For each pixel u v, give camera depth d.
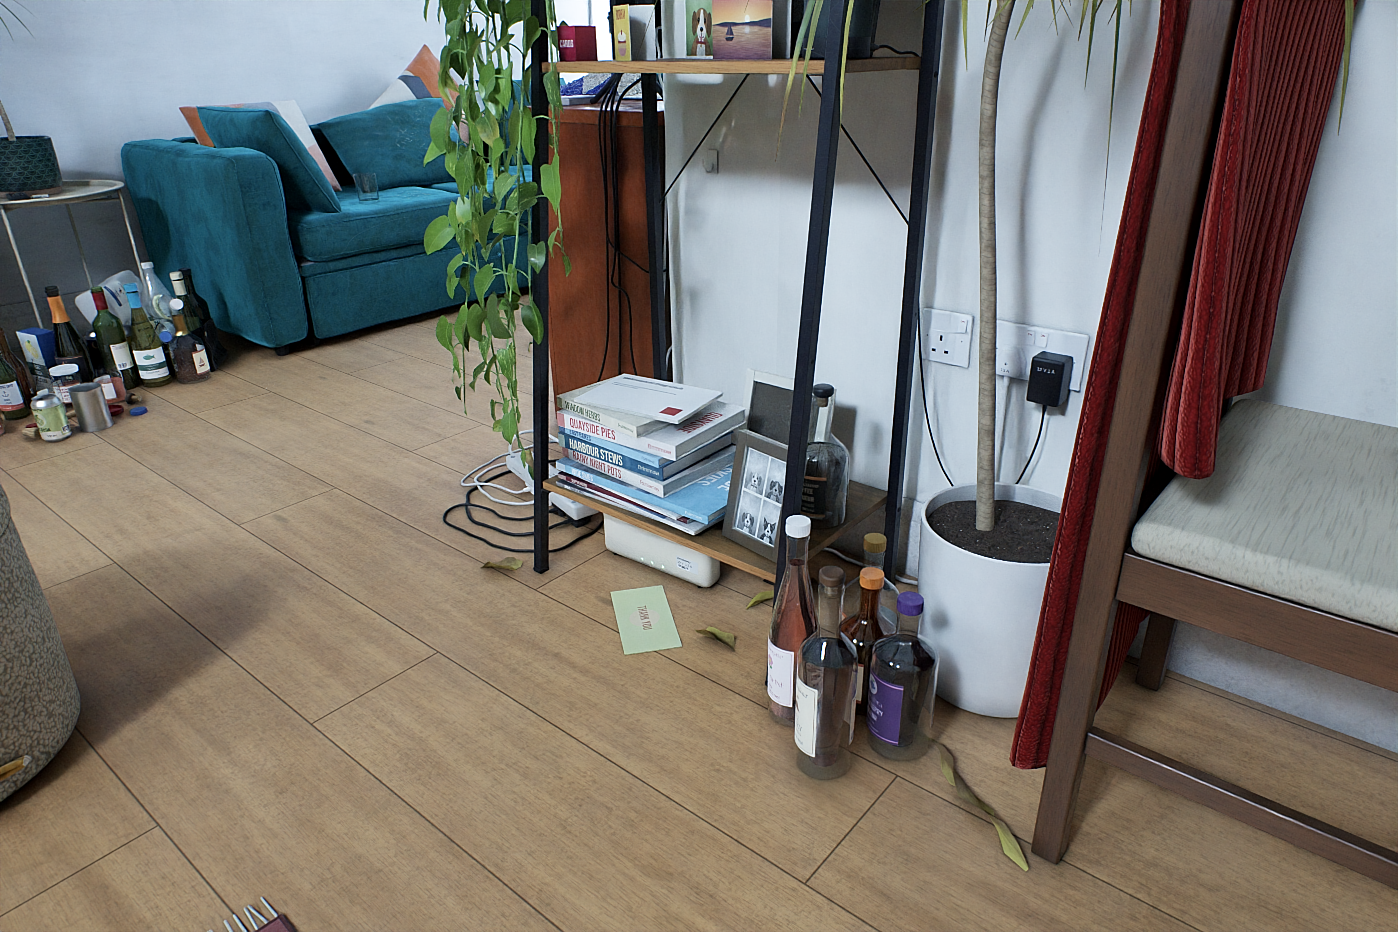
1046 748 1.055
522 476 1.998
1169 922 1.009
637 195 1.920
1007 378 1.412
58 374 2.497
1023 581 1.196
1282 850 1.095
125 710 1.364
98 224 3.163
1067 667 0.978
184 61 3.236
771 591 1.619
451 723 1.326
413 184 3.457
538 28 1.347
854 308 1.577
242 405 2.535
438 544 1.806
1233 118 0.702
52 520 1.926
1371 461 0.990
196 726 1.329
